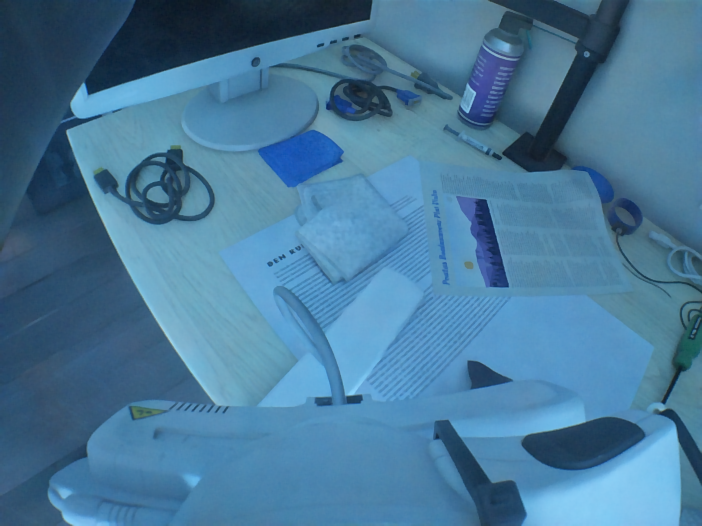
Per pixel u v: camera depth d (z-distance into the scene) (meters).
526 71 0.674
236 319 0.317
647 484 0.061
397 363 0.329
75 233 0.946
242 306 0.329
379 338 0.319
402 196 0.505
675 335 0.419
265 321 0.325
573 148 0.668
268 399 0.250
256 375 0.283
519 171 0.614
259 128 0.510
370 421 0.110
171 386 0.746
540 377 0.347
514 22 0.579
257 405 0.244
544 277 0.455
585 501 0.053
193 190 0.414
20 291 0.724
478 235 0.484
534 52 0.653
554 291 0.441
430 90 0.711
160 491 0.074
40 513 0.353
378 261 0.417
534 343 0.379
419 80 0.711
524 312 0.408
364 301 0.345
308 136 0.529
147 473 0.076
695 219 0.568
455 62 0.757
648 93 0.559
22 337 0.638
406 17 0.789
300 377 0.272
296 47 0.551
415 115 0.659
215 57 0.449
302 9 0.529
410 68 0.786
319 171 0.494
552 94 0.659
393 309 0.346
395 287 0.365
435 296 0.399
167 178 0.380
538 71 0.661
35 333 0.667
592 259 0.498
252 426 0.122
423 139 0.613
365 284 0.389
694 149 0.539
